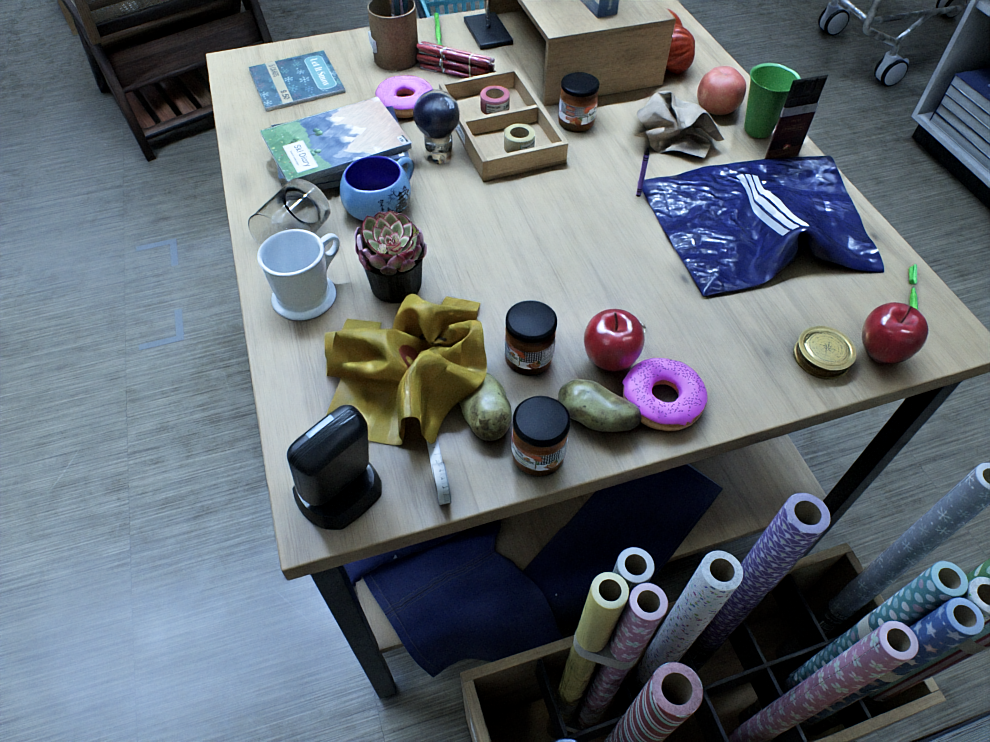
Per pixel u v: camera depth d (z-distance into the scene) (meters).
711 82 1.248
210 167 2.385
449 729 1.380
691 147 1.223
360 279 1.052
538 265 1.071
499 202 1.154
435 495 0.847
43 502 1.657
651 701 0.659
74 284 2.068
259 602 1.524
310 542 0.811
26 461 1.721
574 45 1.233
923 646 0.737
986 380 1.882
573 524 1.371
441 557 1.327
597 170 1.204
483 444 0.888
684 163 1.217
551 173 1.198
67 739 1.359
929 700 1.019
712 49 1.436
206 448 1.747
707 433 0.899
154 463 1.721
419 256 0.977
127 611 1.509
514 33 1.465
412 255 0.955
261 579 1.554
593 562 1.321
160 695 1.410
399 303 1.025
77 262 2.121
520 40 1.449
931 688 1.029
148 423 1.788
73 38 2.884
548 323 0.900
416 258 0.964
